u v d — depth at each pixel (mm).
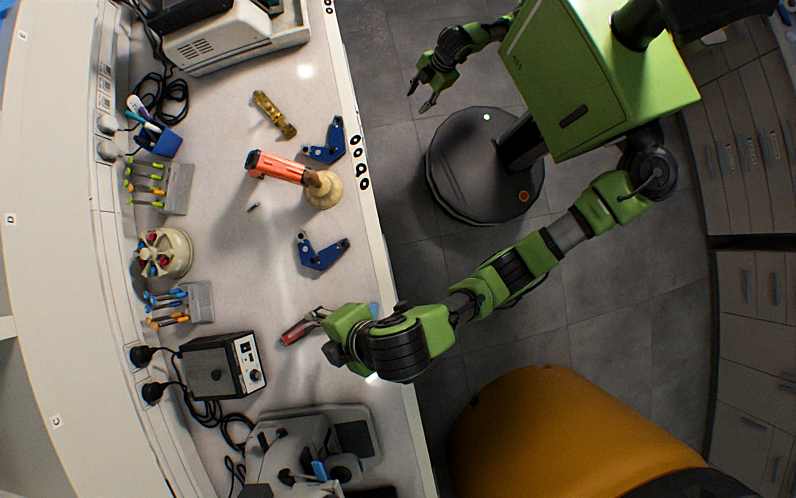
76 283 266
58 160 250
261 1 560
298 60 666
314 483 457
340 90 671
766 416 1147
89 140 482
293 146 676
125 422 287
